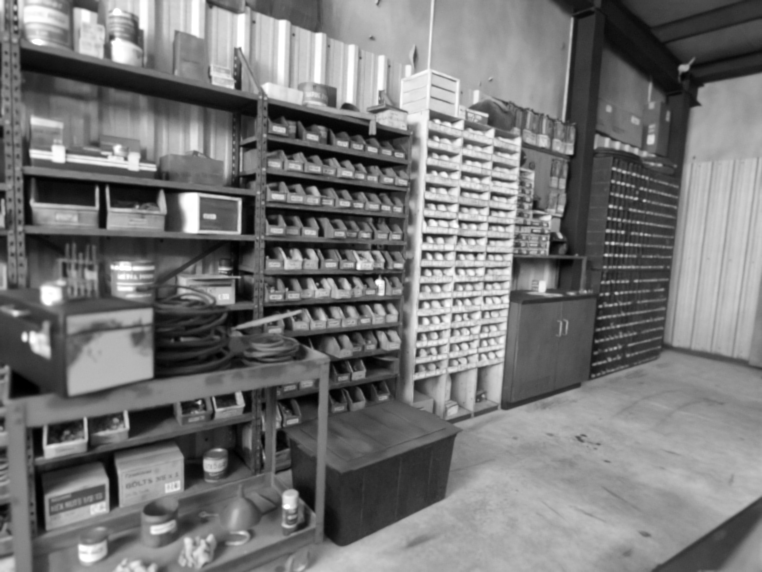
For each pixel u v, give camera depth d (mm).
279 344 1657
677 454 2914
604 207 4264
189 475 2257
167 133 2218
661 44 4966
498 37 3782
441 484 2246
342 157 2682
